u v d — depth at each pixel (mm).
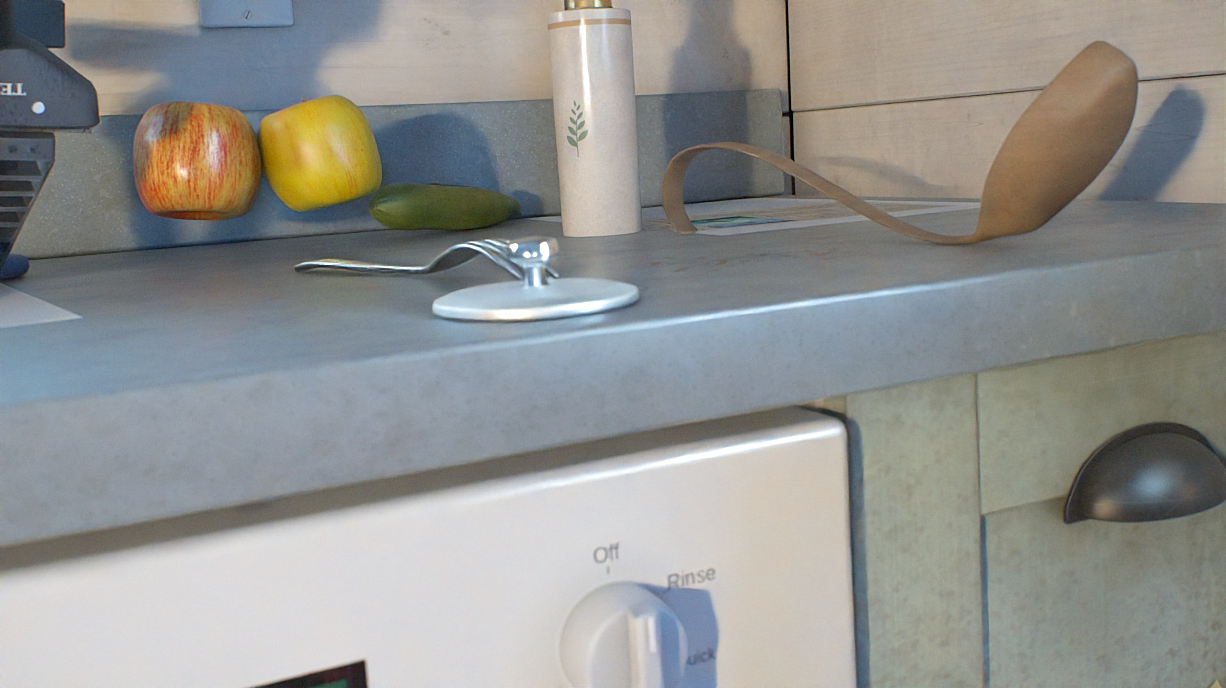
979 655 562
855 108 1104
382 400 388
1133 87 537
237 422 369
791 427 489
